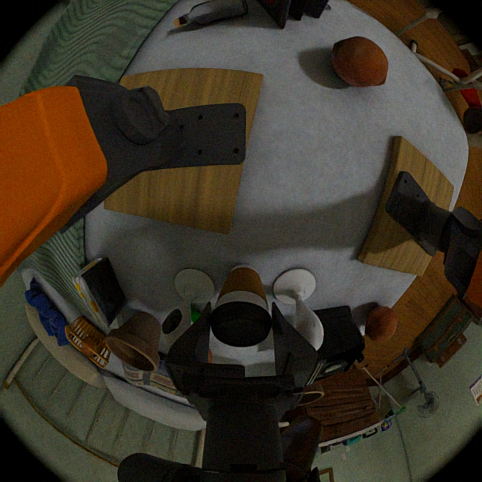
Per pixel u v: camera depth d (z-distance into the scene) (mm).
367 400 917
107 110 51
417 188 166
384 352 1443
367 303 282
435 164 166
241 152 170
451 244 106
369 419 703
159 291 282
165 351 367
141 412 472
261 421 75
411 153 156
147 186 196
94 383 492
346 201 211
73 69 96
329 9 77
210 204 204
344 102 158
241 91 151
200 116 159
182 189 197
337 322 255
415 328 1297
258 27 116
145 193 199
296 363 108
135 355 269
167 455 439
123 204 205
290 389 93
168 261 257
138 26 85
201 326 141
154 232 239
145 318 288
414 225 186
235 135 163
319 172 199
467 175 584
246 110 160
